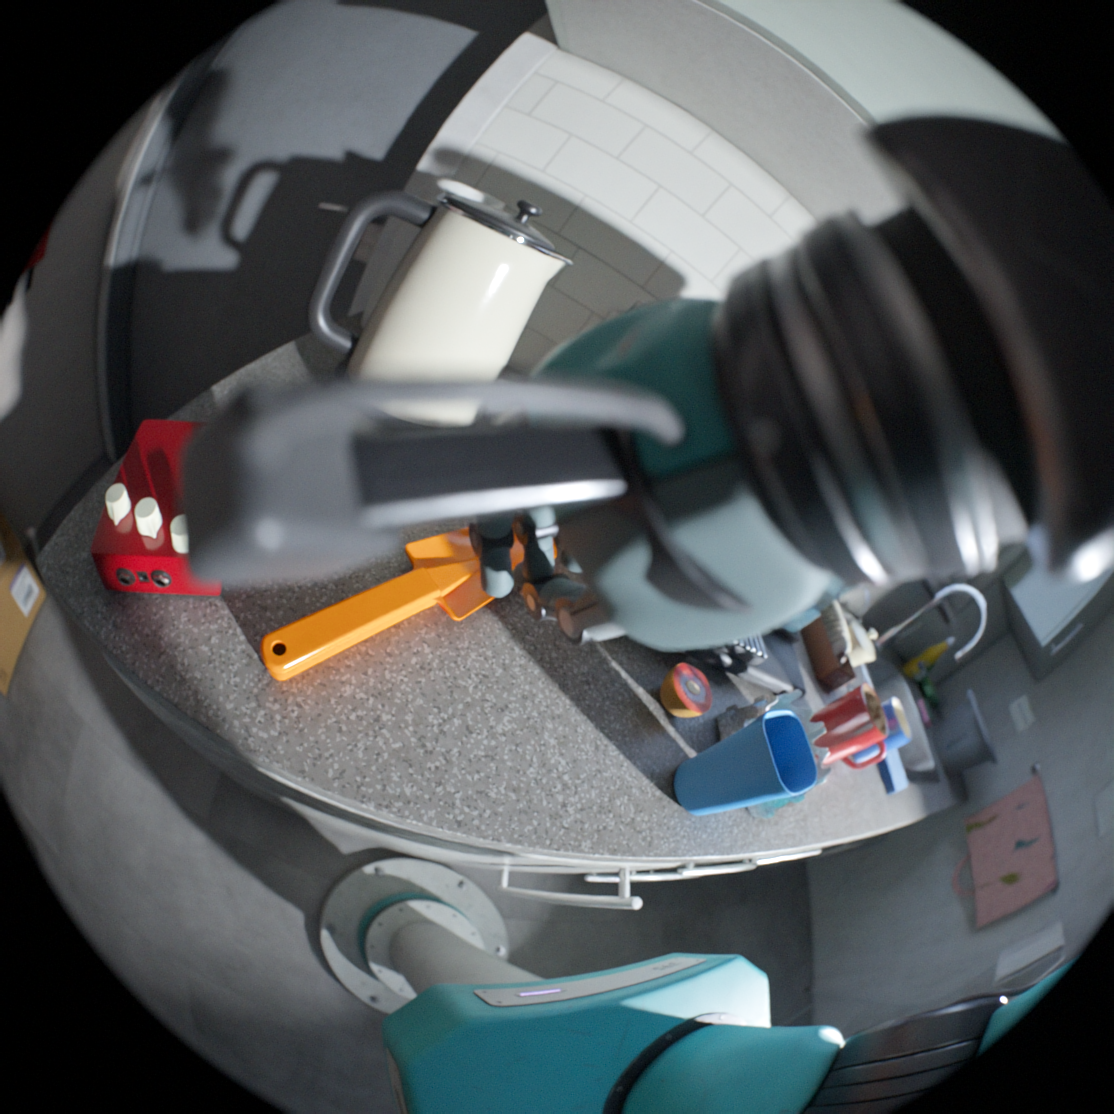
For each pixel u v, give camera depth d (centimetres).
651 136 33.1
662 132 32.4
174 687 12.0
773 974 89.4
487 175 37.7
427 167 35.3
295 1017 22.5
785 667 45.1
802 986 86.5
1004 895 42.5
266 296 53.4
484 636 27.5
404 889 65.1
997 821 68.5
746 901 114.0
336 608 19.9
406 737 19.7
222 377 64.3
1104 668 49.9
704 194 38.9
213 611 15.9
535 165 37.0
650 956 83.0
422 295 24.9
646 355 5.7
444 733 21.3
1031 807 56.7
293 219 43.0
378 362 28.1
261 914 40.3
